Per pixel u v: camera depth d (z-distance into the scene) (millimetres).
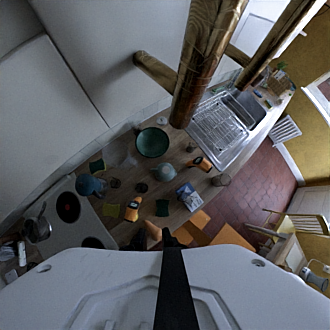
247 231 1342
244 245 489
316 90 787
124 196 555
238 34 61
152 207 549
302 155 1328
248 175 1563
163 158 613
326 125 812
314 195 1116
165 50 51
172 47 52
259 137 693
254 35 69
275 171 1611
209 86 775
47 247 437
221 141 664
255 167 1604
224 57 84
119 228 512
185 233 1316
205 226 1357
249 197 1475
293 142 1397
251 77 58
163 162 608
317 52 518
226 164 620
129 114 86
